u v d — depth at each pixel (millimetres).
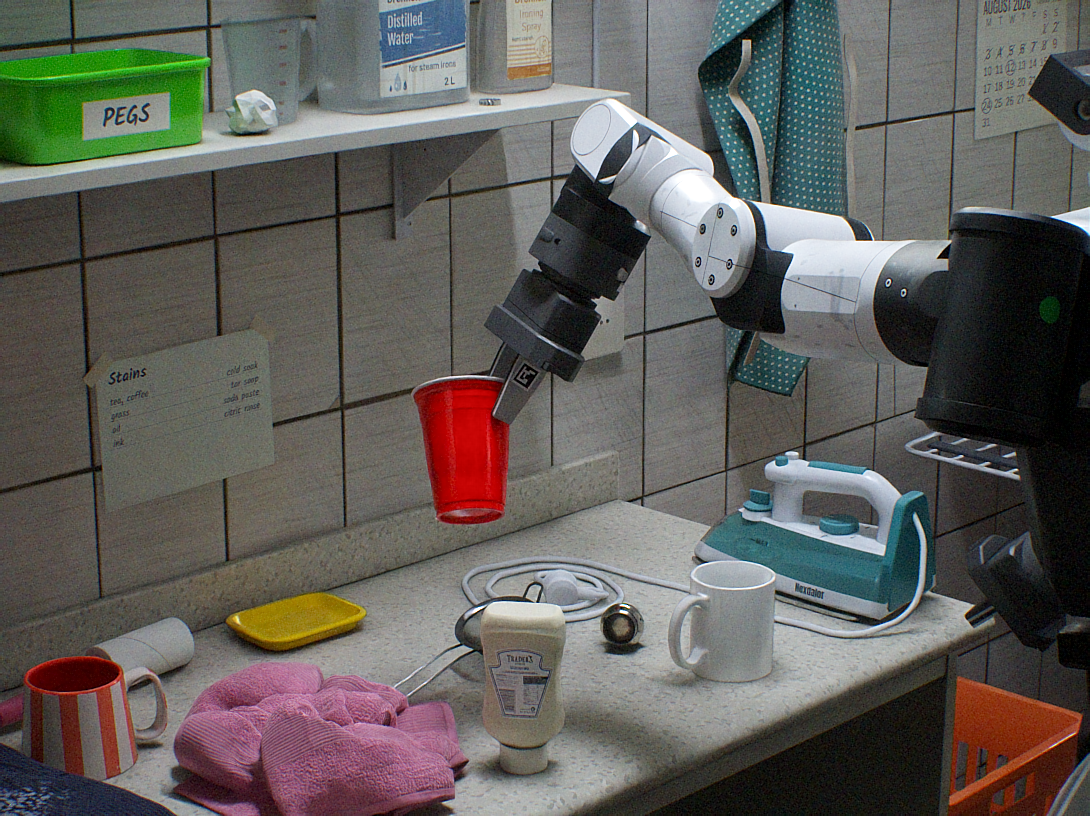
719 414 2808
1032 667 3487
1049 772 2689
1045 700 3538
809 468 2325
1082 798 1691
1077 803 1695
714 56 2639
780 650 2202
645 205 1868
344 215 2309
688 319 2729
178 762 1945
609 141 1897
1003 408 1455
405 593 2360
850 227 1741
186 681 2124
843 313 1594
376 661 2175
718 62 2641
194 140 1953
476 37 2392
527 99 2234
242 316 2238
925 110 3001
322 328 2317
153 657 2106
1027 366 1458
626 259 1939
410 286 2393
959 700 2853
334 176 2288
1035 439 1470
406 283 2388
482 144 2249
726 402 2813
